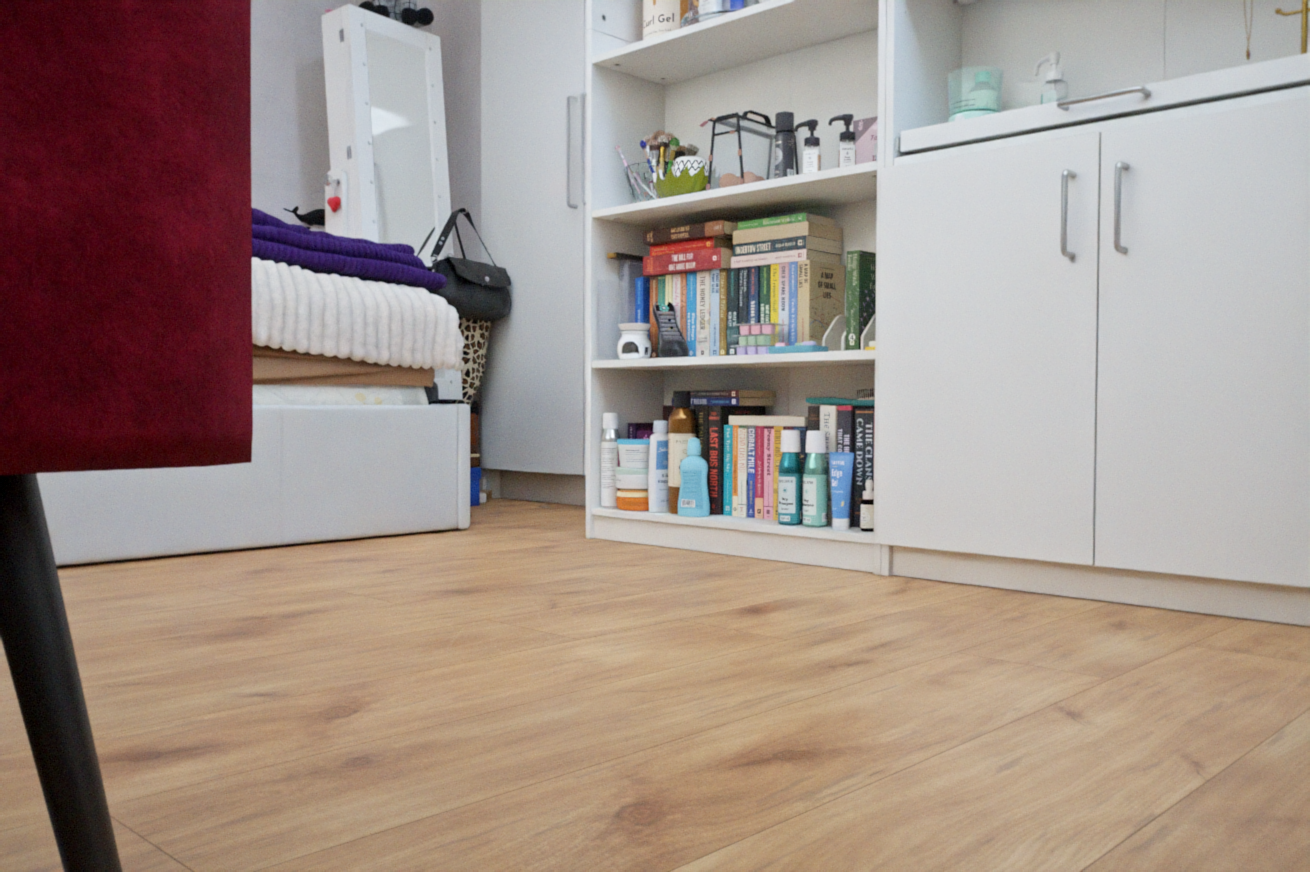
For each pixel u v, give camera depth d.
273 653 1.392
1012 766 0.964
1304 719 1.114
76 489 2.109
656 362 2.450
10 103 0.386
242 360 0.468
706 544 2.372
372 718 1.105
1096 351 1.760
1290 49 1.799
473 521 2.988
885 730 1.070
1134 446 1.719
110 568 2.108
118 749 1.003
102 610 1.679
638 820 0.835
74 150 0.403
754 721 1.099
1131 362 1.720
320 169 3.600
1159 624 1.600
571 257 3.381
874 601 1.781
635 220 2.623
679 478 2.449
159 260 0.427
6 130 0.386
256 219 2.505
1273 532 1.587
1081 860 0.765
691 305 2.532
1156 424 1.695
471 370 3.545
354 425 2.534
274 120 3.483
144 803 0.867
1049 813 0.853
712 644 1.454
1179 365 1.671
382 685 1.235
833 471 2.171
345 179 3.255
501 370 3.625
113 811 0.850
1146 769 0.958
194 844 0.787
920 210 1.968
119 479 2.165
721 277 2.465
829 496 2.237
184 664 1.332
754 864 0.756
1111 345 1.740
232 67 0.458
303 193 3.559
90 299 0.408
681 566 2.162
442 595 1.822
